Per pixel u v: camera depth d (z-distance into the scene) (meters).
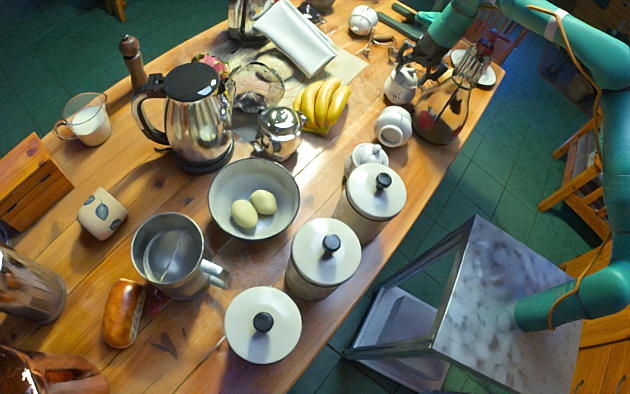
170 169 0.715
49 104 1.791
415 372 1.258
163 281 0.516
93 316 0.547
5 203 0.501
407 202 0.771
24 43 2.036
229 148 0.736
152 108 0.785
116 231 0.630
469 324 0.690
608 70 0.383
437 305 1.601
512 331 0.695
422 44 0.714
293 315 0.461
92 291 0.567
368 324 1.374
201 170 0.705
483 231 0.810
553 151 2.334
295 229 0.697
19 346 0.484
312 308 0.628
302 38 0.846
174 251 0.592
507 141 2.259
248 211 0.652
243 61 0.906
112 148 0.715
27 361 0.310
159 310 0.531
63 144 0.699
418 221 1.807
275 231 0.663
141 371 0.522
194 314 0.587
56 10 2.273
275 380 0.556
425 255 1.081
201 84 0.549
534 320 0.648
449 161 0.854
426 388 1.266
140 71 0.739
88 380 0.435
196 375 0.537
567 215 2.044
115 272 0.593
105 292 0.572
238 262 0.647
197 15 2.378
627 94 0.411
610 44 0.367
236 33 0.838
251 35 0.901
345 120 0.857
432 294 1.624
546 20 0.449
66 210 0.629
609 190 0.446
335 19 1.081
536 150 2.288
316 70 0.860
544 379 0.647
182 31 2.259
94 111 0.686
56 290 0.513
